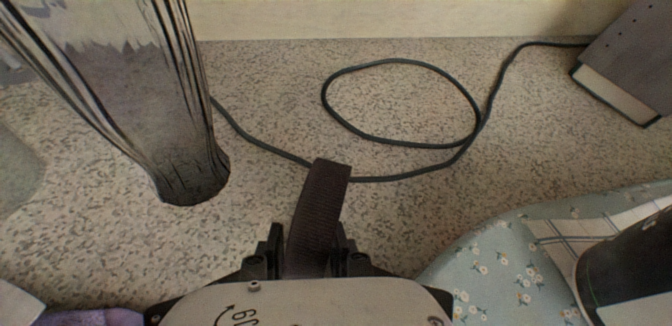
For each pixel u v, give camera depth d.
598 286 0.173
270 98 0.327
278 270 0.158
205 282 0.218
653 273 0.144
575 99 0.394
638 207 0.235
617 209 0.236
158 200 0.248
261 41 0.380
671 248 0.138
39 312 0.167
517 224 0.217
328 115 0.324
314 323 0.092
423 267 0.244
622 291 0.159
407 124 0.331
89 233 0.227
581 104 0.390
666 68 0.327
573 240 0.214
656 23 0.321
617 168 0.333
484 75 0.398
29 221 0.226
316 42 0.393
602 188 0.315
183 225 0.239
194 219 0.243
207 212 0.247
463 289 0.186
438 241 0.259
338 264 0.162
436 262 0.199
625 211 0.233
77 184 0.247
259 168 0.277
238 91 0.327
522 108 0.371
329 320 0.093
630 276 0.155
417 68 0.389
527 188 0.302
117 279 0.212
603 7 0.458
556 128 0.358
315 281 0.119
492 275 0.194
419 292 0.114
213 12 0.345
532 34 0.473
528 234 0.214
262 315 0.095
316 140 0.303
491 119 0.352
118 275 0.213
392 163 0.299
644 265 0.149
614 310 0.164
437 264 0.196
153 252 0.225
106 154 0.265
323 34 0.398
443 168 0.299
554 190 0.305
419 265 0.245
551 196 0.301
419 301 0.108
